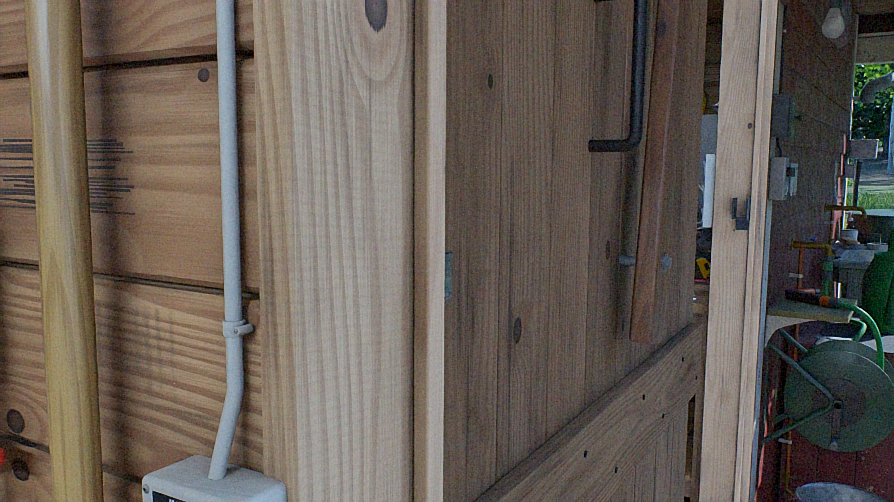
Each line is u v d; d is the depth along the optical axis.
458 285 0.601
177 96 0.419
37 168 0.415
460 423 0.619
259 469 0.415
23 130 0.497
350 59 0.406
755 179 2.226
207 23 0.400
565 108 0.775
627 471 0.992
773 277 2.549
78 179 0.421
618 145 0.826
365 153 0.423
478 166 0.617
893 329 2.927
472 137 0.605
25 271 0.517
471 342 0.627
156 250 0.441
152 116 0.431
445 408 0.595
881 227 4.262
